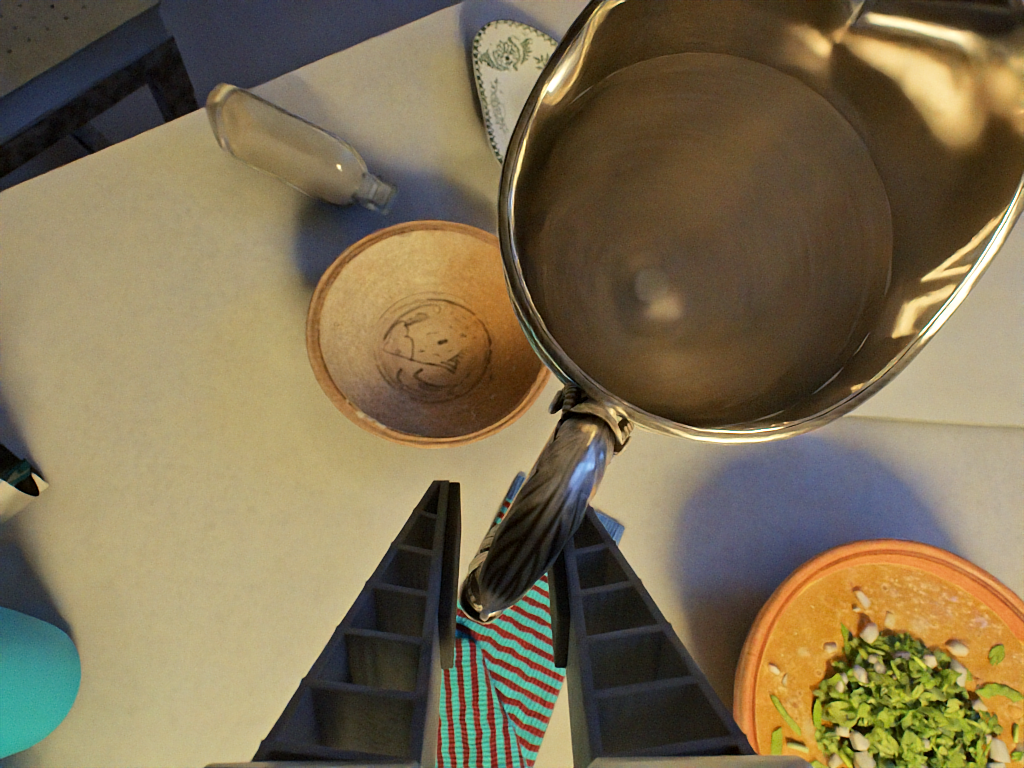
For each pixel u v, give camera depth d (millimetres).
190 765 389
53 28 882
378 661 107
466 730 395
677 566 459
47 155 1713
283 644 416
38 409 451
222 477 448
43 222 499
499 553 116
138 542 428
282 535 439
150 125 1776
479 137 568
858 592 404
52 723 370
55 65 863
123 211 509
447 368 477
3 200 502
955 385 525
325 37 1943
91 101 939
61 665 366
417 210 537
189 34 1896
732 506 478
